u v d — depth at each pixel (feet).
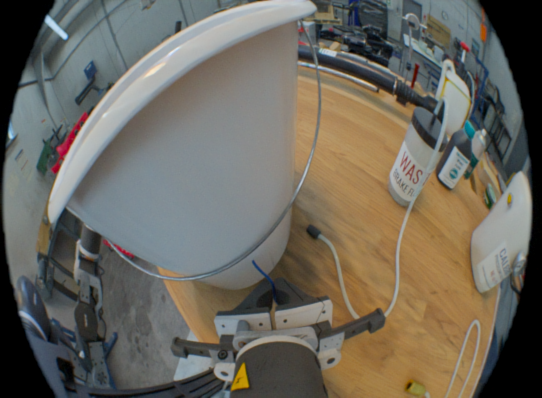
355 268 0.772
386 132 1.174
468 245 0.534
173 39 0.568
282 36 0.197
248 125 0.228
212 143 0.199
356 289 0.721
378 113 1.304
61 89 4.652
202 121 0.171
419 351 0.430
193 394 0.812
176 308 3.559
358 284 0.730
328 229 0.903
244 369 0.214
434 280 0.581
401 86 1.175
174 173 0.185
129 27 9.385
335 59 1.554
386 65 4.714
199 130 0.175
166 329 3.287
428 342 0.426
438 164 0.836
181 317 3.436
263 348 0.244
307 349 0.250
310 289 0.775
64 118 5.926
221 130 0.198
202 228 0.288
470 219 0.600
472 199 0.651
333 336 0.311
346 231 0.876
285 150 0.376
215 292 0.842
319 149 1.188
